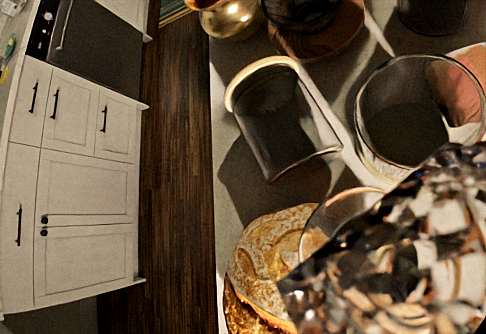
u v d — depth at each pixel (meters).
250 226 0.314
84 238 1.338
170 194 1.665
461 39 0.275
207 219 1.493
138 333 1.614
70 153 1.336
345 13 0.324
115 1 1.744
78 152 1.378
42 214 1.158
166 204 1.668
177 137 1.718
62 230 1.232
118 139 1.642
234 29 0.375
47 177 1.208
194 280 1.468
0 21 1.484
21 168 1.102
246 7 0.358
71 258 1.253
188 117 1.700
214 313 1.369
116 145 1.622
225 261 0.385
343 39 0.320
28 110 1.161
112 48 1.662
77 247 1.294
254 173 0.386
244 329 0.261
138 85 1.835
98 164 1.480
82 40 1.462
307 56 0.341
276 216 0.294
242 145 0.404
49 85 1.270
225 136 0.423
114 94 1.650
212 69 0.461
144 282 1.655
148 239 1.696
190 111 1.700
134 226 1.735
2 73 1.189
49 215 1.187
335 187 0.326
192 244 1.516
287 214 0.287
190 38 1.822
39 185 1.167
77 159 1.367
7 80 1.131
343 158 0.327
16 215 1.051
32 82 1.189
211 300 1.392
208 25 0.388
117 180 1.591
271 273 0.255
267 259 0.263
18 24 1.266
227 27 0.374
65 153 1.310
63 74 1.347
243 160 0.399
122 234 1.560
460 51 0.214
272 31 0.375
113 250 1.484
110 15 1.671
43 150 1.207
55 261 1.177
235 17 0.364
